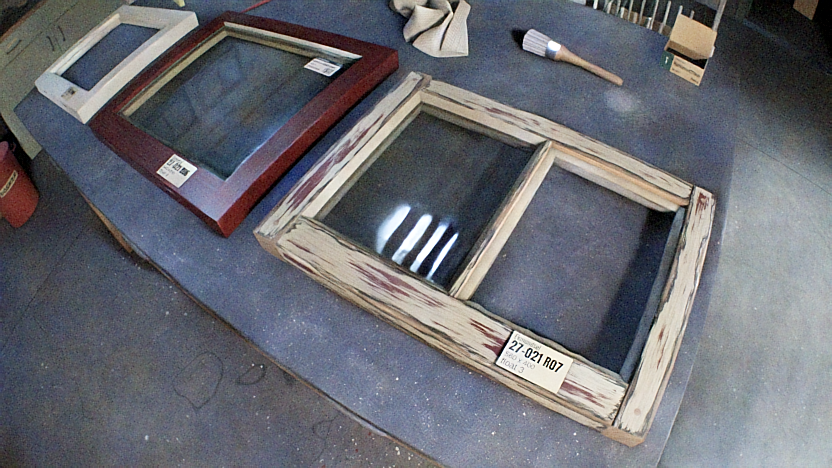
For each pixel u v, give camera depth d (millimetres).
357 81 793
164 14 1054
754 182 1852
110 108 813
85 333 1463
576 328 580
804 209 1764
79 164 782
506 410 524
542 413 520
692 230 607
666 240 651
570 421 512
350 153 693
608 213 680
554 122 727
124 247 1639
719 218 673
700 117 812
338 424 1329
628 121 796
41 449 1152
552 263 634
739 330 1451
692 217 620
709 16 2790
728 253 1638
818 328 1419
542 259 638
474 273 590
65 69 1037
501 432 509
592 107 815
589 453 488
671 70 892
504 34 953
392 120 736
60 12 1785
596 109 812
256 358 1444
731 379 1350
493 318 544
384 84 854
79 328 1473
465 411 525
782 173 1892
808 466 1110
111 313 1520
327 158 689
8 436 1144
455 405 529
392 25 980
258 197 693
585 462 483
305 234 613
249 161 692
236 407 1346
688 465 1201
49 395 1292
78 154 801
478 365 528
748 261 1614
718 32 2654
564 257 639
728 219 1732
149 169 695
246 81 885
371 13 1018
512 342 523
